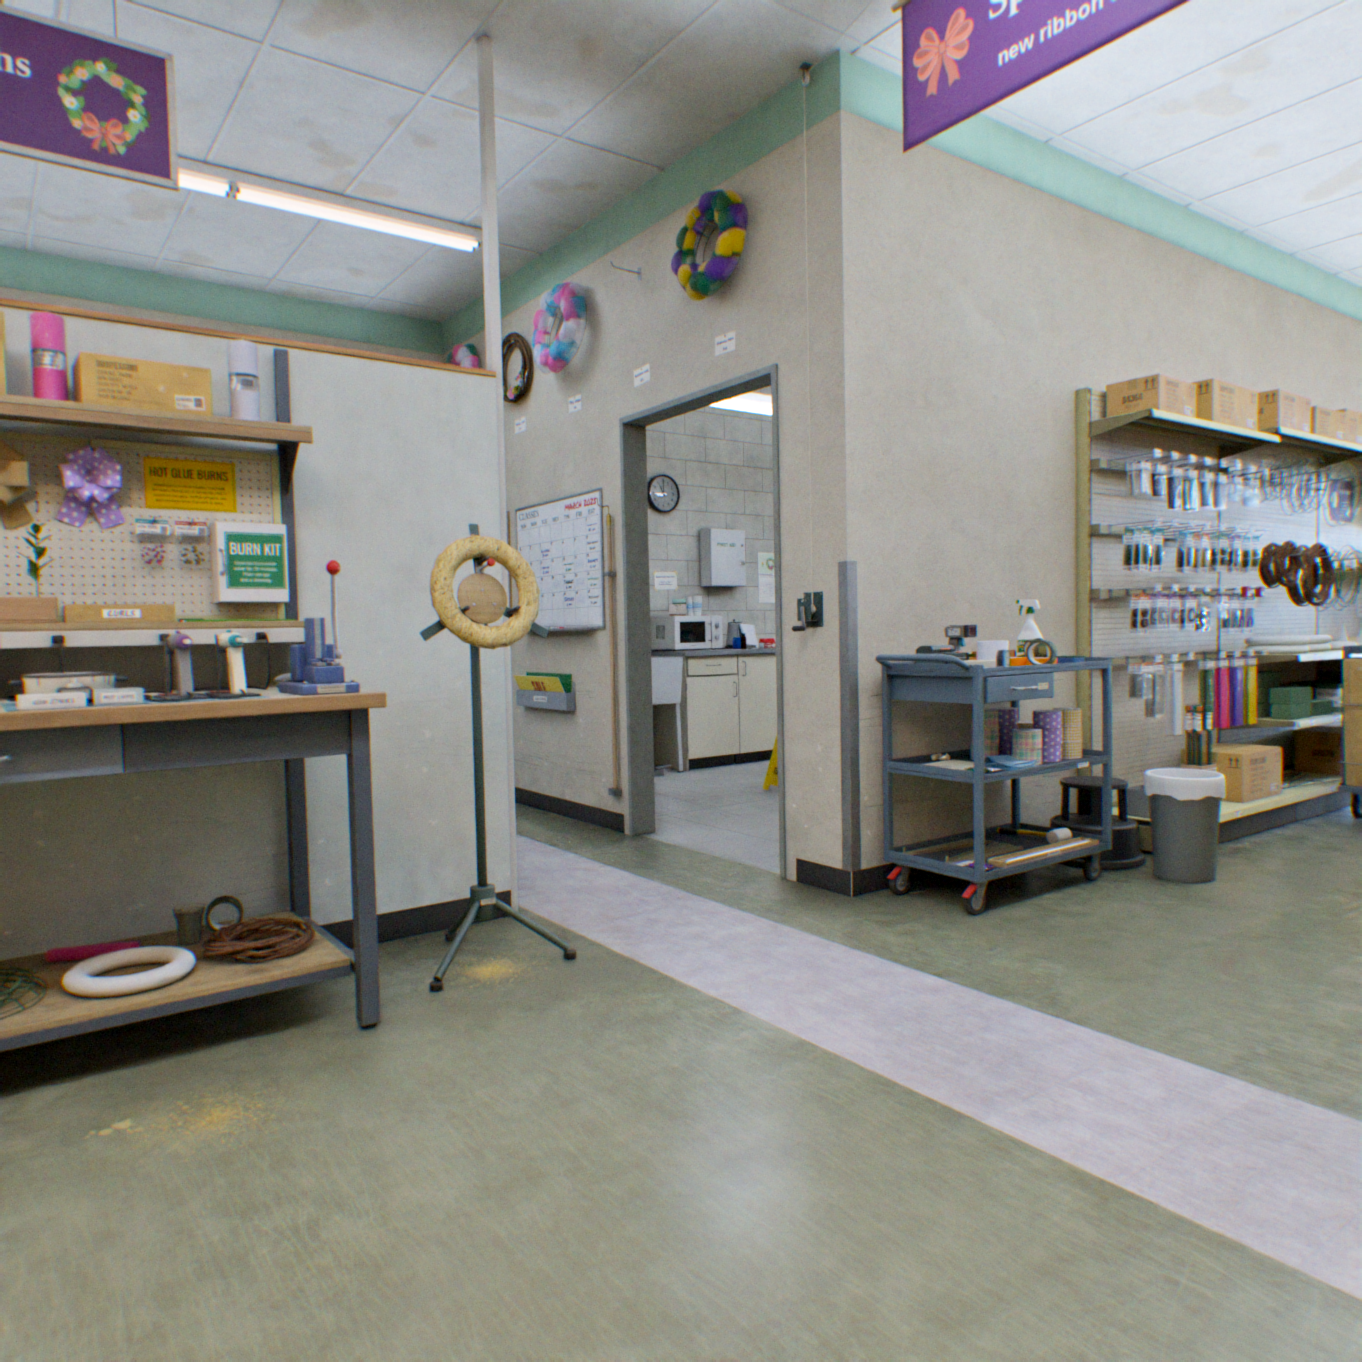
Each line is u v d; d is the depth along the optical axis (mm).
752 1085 2264
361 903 2615
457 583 3522
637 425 5041
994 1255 1633
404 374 3390
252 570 3000
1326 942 3177
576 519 5410
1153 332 5012
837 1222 1734
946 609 4124
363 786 2611
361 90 3904
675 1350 1433
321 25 3487
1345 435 5579
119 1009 2361
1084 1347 1421
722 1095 2218
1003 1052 2410
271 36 3535
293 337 6220
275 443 3104
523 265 5781
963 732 4208
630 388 4936
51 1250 1702
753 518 8455
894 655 3661
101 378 2652
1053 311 4511
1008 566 4362
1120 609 4778
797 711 4043
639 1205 1798
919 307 3982
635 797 5089
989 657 3759
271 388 3139
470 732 3564
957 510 4150
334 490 3262
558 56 3703
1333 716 5290
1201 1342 1426
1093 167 4667
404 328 6635
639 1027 2612
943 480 4093
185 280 5854
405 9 3408
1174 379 4496
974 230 4171
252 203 4889
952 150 4075
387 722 3385
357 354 3287
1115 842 4188
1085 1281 1564
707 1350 1431
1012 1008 2686
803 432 3942
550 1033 2585
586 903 3829
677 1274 1602
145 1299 1569
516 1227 1739
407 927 3441
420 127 4195
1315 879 3950
